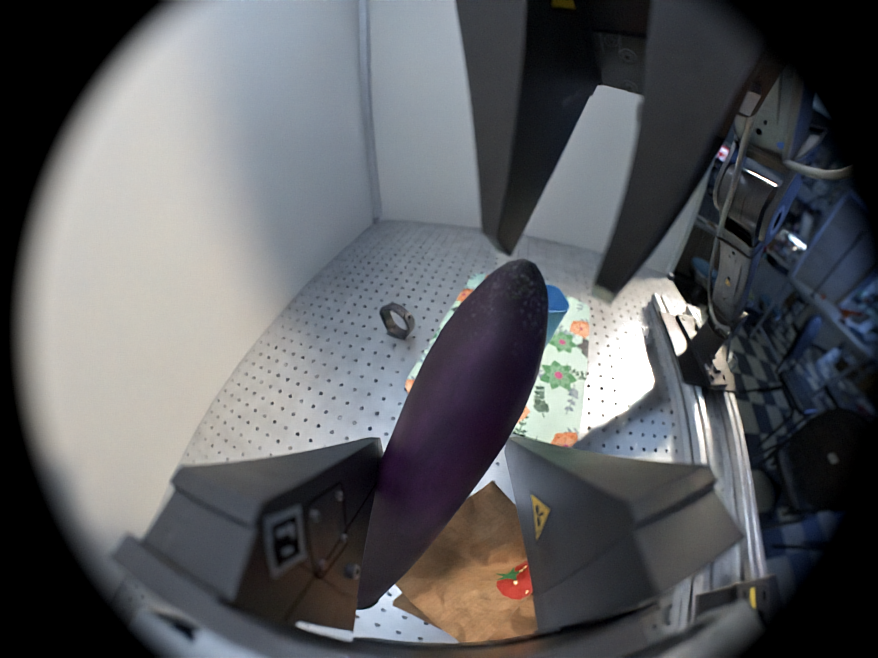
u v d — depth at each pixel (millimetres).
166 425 237
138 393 186
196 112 162
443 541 239
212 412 334
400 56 426
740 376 1276
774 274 1364
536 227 715
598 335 466
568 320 488
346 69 407
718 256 1807
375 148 653
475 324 94
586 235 679
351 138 561
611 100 383
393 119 578
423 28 351
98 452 103
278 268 478
